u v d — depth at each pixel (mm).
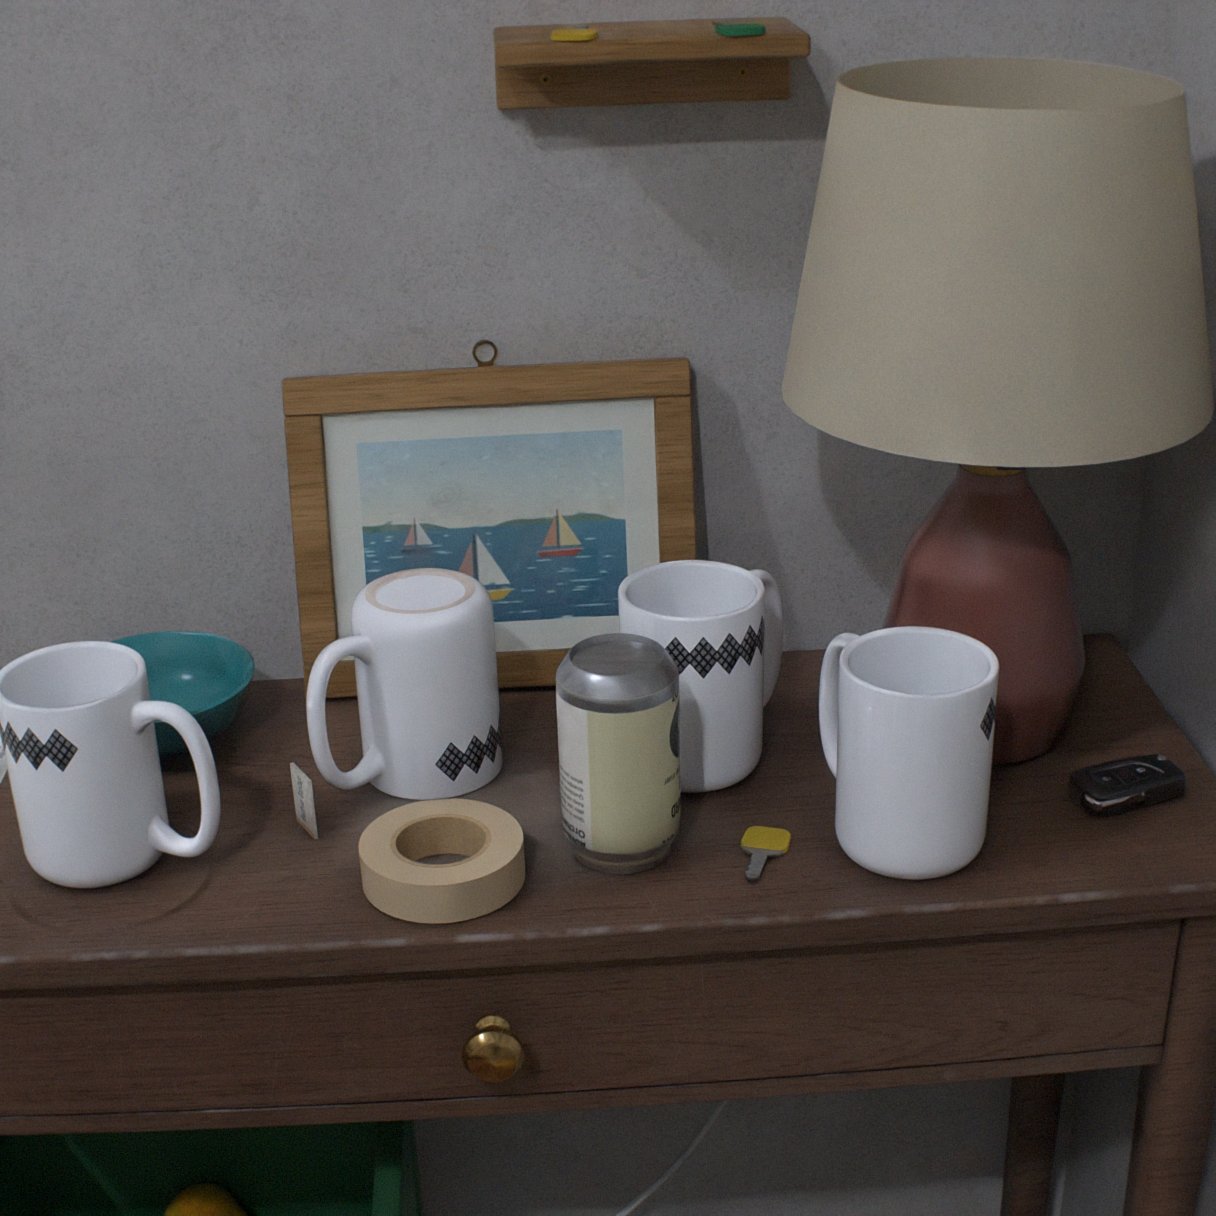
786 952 1007
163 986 992
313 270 1159
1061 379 943
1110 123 913
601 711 972
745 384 1209
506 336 1185
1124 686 1204
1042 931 1013
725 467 1232
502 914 989
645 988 1011
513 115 1126
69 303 1157
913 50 1123
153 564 1236
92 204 1131
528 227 1156
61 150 1115
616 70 1106
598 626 1221
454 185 1142
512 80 1105
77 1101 1022
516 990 1006
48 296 1154
